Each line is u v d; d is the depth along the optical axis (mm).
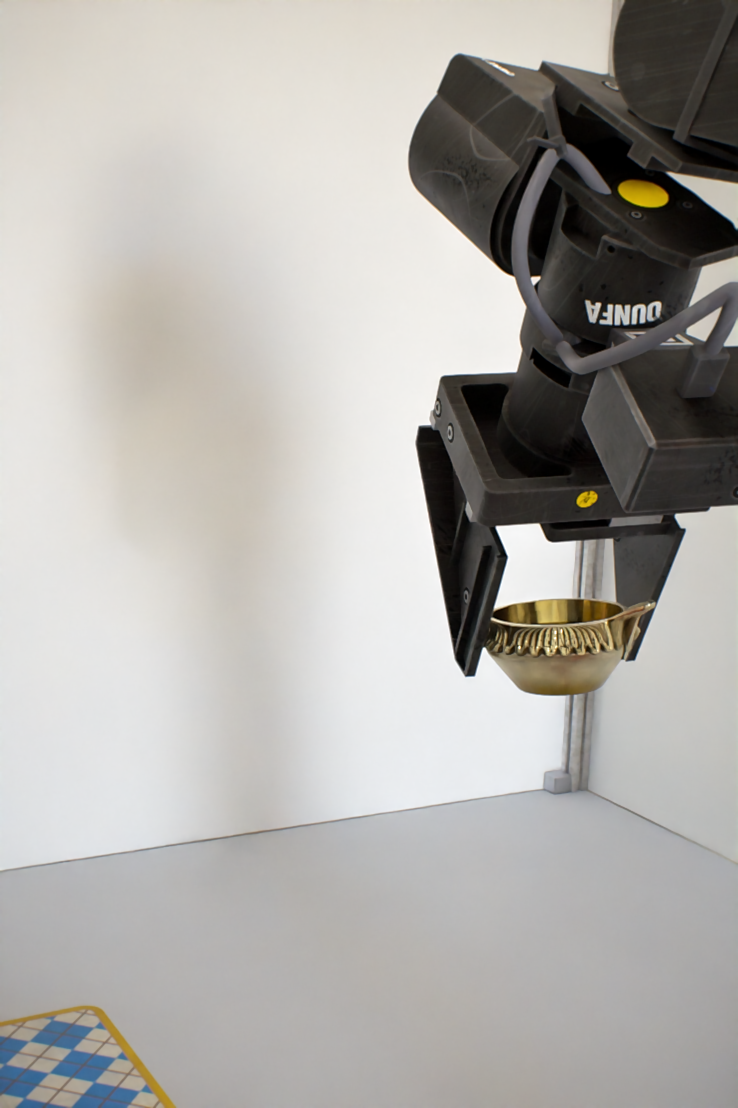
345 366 1203
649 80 485
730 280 1189
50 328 1075
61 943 1001
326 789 1260
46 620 1110
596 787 1373
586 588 1343
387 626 1265
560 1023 918
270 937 1026
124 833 1171
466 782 1335
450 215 559
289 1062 855
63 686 1125
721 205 1194
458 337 1253
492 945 1029
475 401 591
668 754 1280
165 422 1132
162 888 1104
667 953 1028
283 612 1211
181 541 1155
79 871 1130
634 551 614
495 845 1227
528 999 949
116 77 1069
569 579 1357
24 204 1051
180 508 1150
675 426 447
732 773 1210
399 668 1278
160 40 1081
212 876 1132
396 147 1193
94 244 1081
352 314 1198
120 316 1100
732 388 464
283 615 1212
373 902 1095
